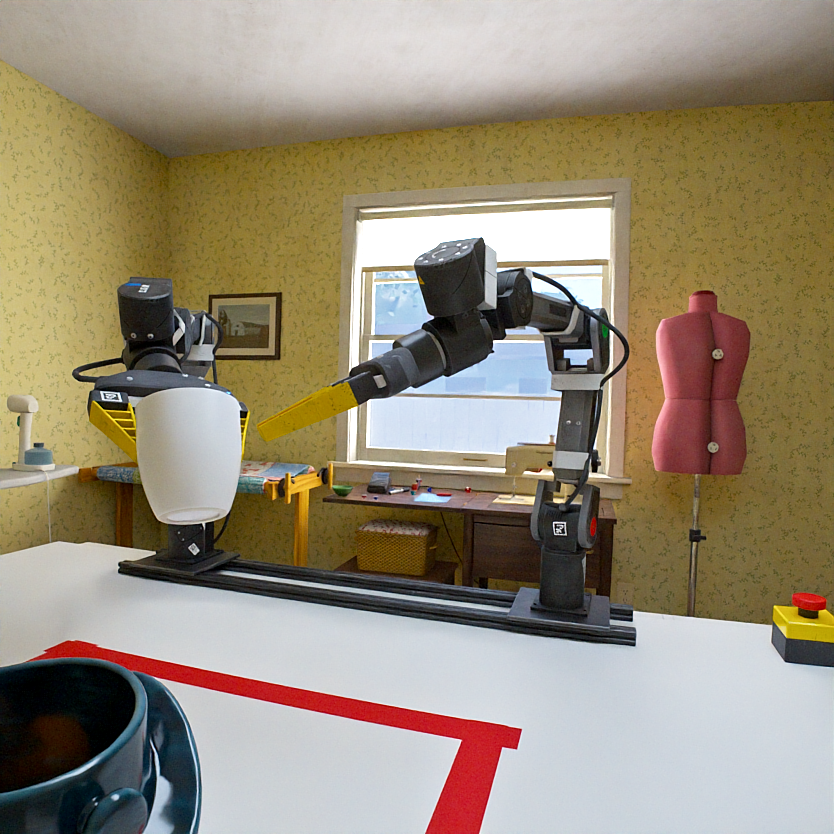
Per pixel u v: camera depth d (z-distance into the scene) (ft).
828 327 7.715
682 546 8.255
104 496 9.256
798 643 2.403
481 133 8.920
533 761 1.724
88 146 8.643
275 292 9.816
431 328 1.897
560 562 2.764
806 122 7.729
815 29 6.173
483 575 7.263
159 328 2.199
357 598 2.978
